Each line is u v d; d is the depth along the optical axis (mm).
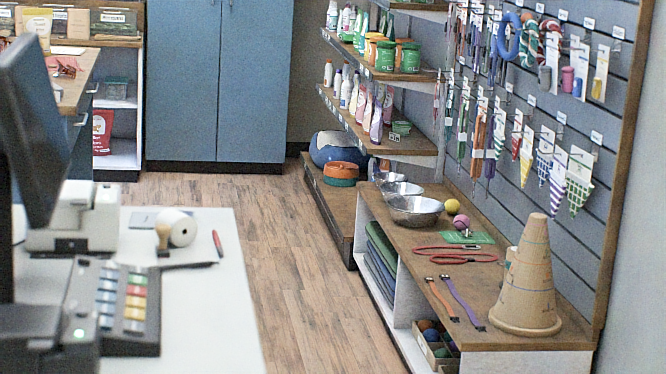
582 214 2857
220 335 1532
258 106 5620
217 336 1528
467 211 3909
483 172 3744
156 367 1414
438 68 4348
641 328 2562
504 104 3530
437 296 3013
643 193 2566
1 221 1484
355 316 3885
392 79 4145
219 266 1816
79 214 1804
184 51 5466
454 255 3370
